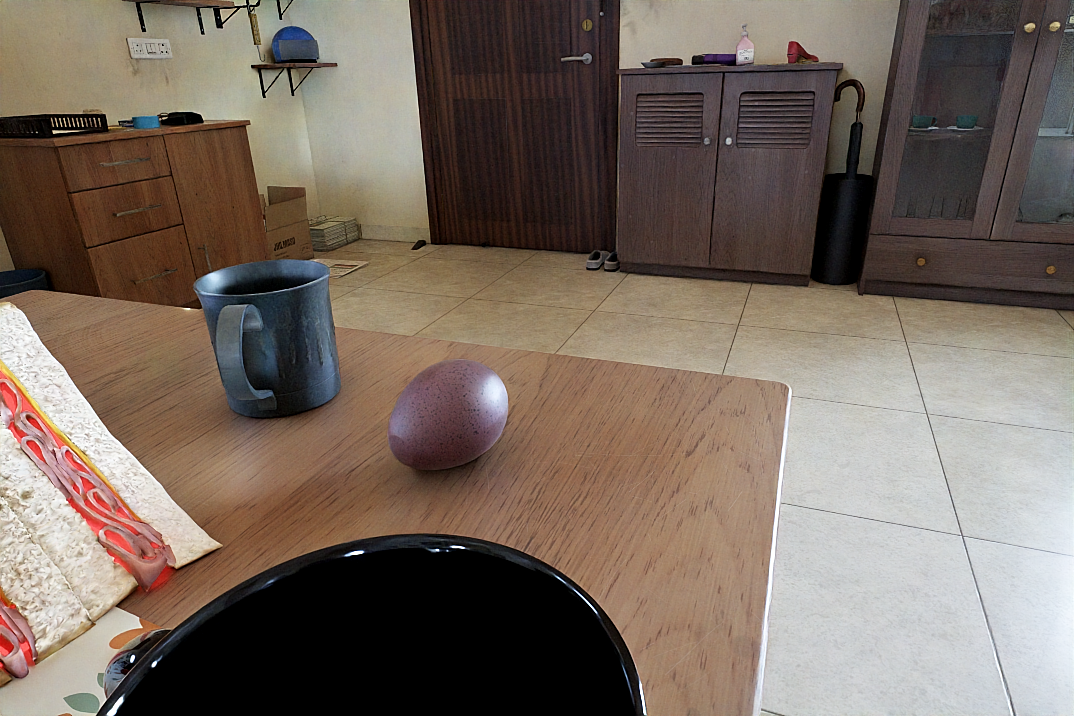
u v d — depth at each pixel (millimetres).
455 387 366
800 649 1205
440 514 351
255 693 185
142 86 3092
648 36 3246
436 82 3717
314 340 450
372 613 202
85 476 314
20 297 725
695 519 342
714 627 276
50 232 2522
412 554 200
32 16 2631
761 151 2937
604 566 311
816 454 1801
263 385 442
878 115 3031
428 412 358
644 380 494
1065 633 1223
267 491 374
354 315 2933
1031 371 2239
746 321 2740
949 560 1408
